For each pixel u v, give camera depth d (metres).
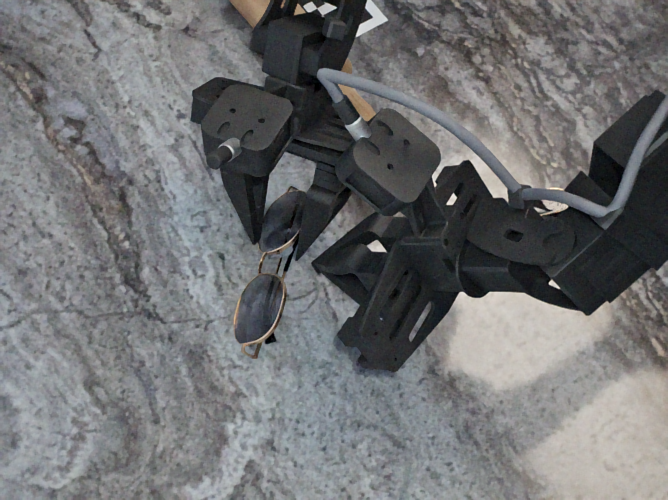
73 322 0.757
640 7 0.889
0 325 0.756
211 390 0.734
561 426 0.722
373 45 0.870
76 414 0.726
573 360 0.744
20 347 0.748
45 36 0.875
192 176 0.813
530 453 0.713
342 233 0.790
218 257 0.781
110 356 0.745
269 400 0.731
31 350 0.747
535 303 0.764
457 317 0.759
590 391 0.734
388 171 0.574
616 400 0.730
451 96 0.847
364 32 0.876
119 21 0.882
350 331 0.616
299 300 0.765
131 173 0.814
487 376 0.739
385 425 0.723
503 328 0.755
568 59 0.864
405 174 0.578
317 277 0.774
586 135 0.830
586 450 0.714
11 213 0.798
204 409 0.728
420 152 0.587
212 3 0.890
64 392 0.733
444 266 0.618
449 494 0.701
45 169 0.816
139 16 0.884
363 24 0.880
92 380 0.737
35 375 0.739
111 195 0.805
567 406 0.729
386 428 0.722
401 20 0.882
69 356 0.745
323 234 0.790
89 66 0.861
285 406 0.729
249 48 0.869
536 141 0.827
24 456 0.712
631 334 0.753
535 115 0.839
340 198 0.739
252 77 0.855
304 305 0.763
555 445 0.716
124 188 0.808
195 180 0.811
